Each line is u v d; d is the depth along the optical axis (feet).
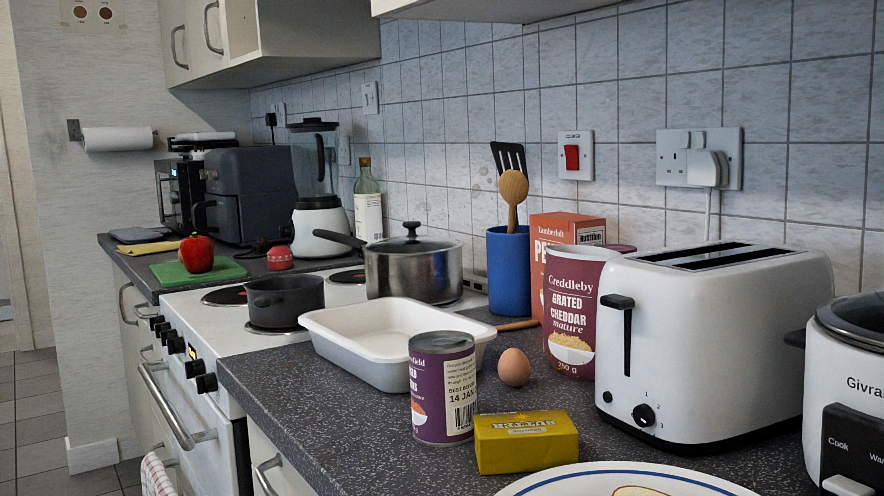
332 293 5.149
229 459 3.808
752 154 3.141
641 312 2.433
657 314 2.372
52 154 8.494
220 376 3.617
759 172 3.123
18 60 8.208
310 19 5.732
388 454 2.508
